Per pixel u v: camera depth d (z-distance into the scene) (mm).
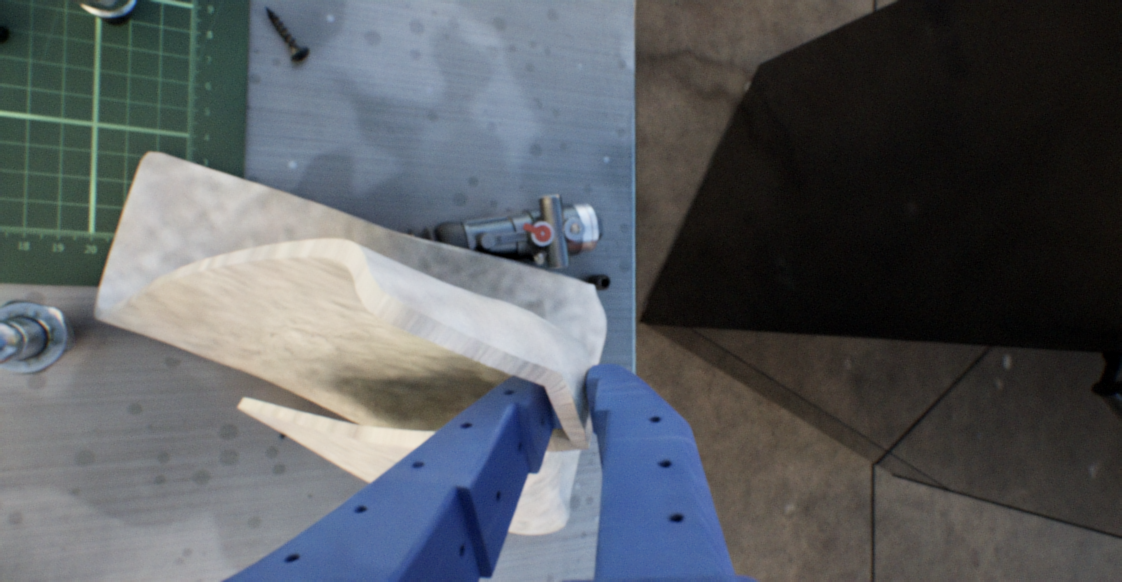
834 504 1567
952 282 765
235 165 277
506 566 330
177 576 273
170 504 272
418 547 81
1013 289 699
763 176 1202
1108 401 630
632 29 356
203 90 272
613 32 351
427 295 99
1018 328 674
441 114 315
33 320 221
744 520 1461
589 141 346
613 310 353
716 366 1374
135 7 263
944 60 957
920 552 1685
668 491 84
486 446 97
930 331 757
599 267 349
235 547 282
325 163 294
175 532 273
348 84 298
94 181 258
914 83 986
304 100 291
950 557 1730
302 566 79
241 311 206
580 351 118
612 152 352
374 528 84
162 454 271
